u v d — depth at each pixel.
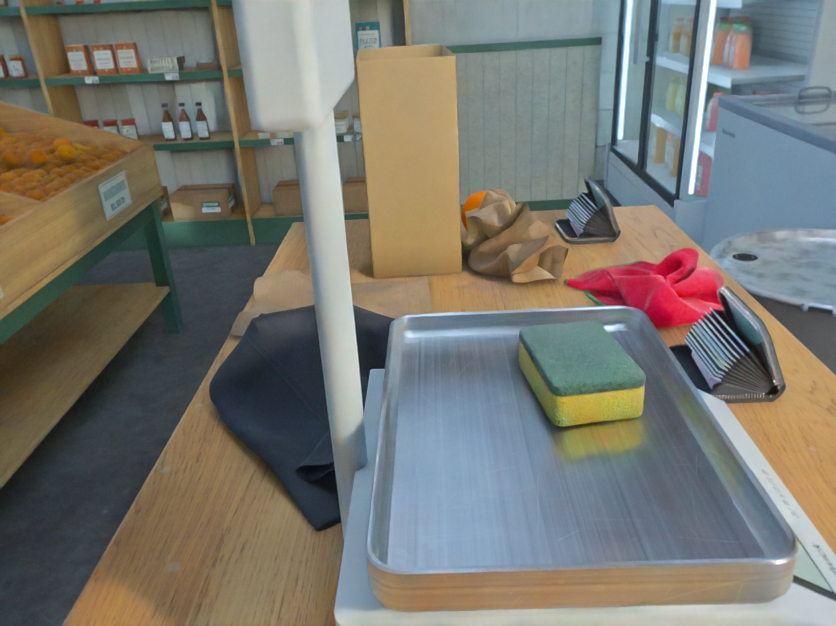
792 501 0.504
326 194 0.408
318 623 0.476
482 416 0.497
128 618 0.489
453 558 0.375
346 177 4.240
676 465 0.436
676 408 0.493
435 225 1.006
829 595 0.406
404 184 0.978
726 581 0.343
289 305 0.955
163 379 2.705
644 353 0.567
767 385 0.690
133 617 0.490
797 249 1.615
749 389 0.692
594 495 0.415
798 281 1.452
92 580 0.523
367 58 1.104
